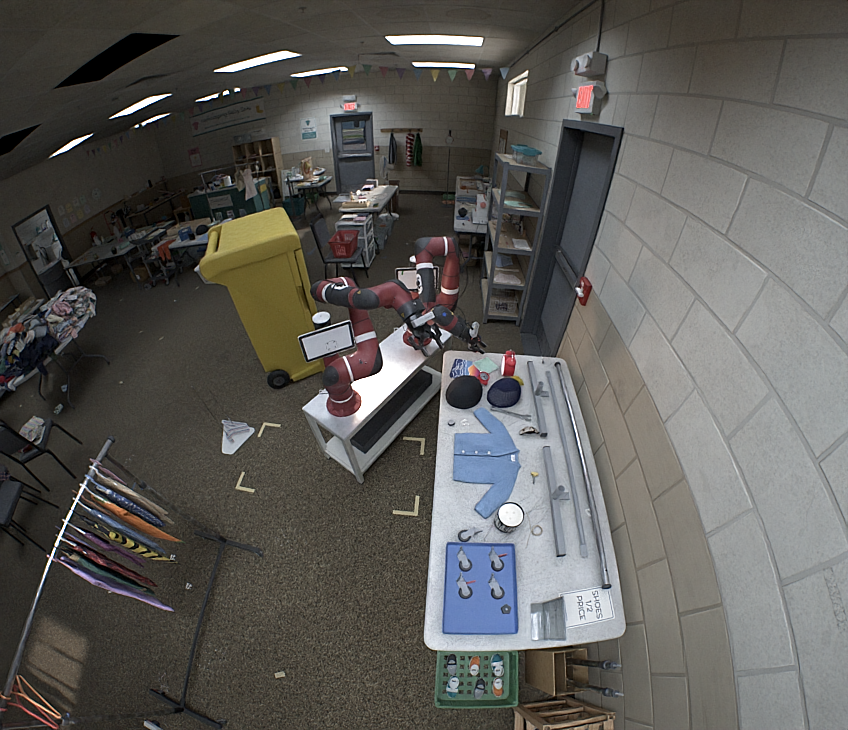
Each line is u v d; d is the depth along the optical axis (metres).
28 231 3.785
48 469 1.639
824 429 0.360
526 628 0.888
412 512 1.912
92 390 2.394
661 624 0.719
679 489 0.819
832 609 0.222
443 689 1.167
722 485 0.641
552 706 1.004
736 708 0.308
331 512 1.873
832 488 0.315
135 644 1.002
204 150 6.014
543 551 1.093
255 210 5.536
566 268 2.184
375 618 1.437
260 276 1.916
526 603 0.953
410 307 1.221
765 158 0.445
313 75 4.701
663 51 0.677
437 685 1.088
